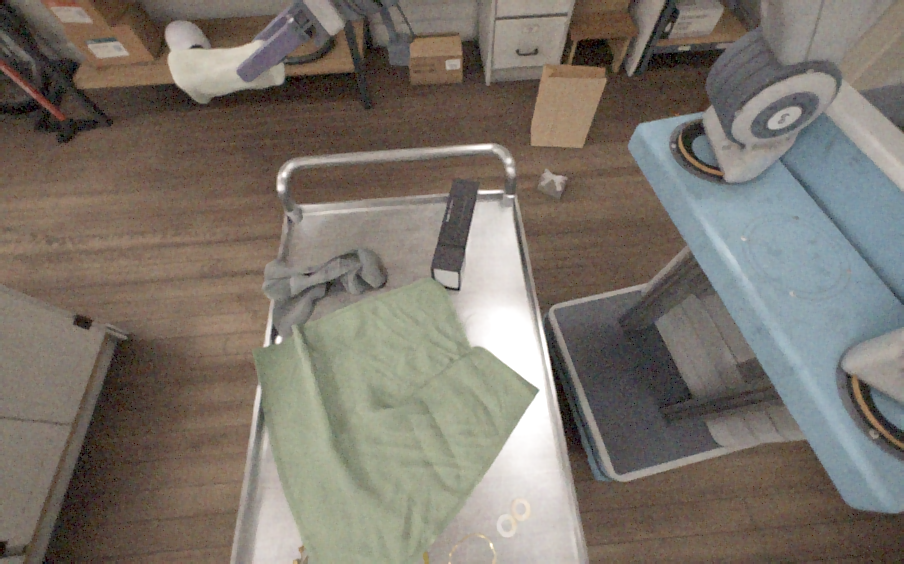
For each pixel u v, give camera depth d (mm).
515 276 650
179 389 1353
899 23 1469
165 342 1435
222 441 1272
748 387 754
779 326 416
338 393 563
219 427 1293
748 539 1129
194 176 1814
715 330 953
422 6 2097
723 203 494
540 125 1768
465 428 537
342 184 1779
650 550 1120
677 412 1007
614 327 1203
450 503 496
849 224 473
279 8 2049
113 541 1148
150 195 1764
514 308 623
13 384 1045
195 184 1791
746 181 508
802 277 443
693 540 1129
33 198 1765
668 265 1085
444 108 2009
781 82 394
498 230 694
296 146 1896
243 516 479
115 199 1756
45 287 1549
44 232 1675
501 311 621
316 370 578
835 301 429
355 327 609
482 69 2153
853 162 455
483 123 1952
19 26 1967
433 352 588
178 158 1869
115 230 1675
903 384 358
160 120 1996
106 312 1494
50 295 1532
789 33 359
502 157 663
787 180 510
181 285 1545
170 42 1811
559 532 481
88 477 1228
